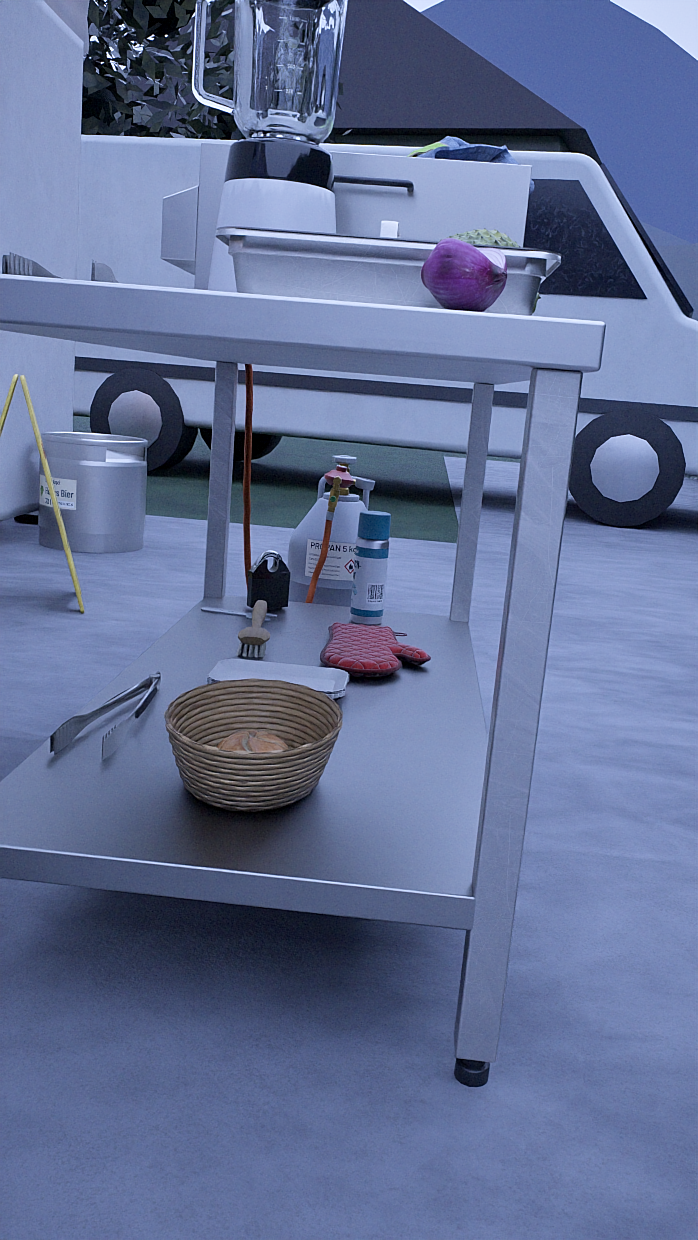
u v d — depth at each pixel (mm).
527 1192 898
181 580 3420
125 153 6477
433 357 874
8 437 3654
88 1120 940
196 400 6647
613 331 5880
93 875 1009
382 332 872
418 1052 1076
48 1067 1006
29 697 2105
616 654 2922
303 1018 1118
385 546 2048
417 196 1439
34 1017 1081
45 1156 893
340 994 1168
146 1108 962
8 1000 1106
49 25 3665
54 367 4042
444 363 986
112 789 1165
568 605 3579
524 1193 897
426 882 1006
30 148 3608
